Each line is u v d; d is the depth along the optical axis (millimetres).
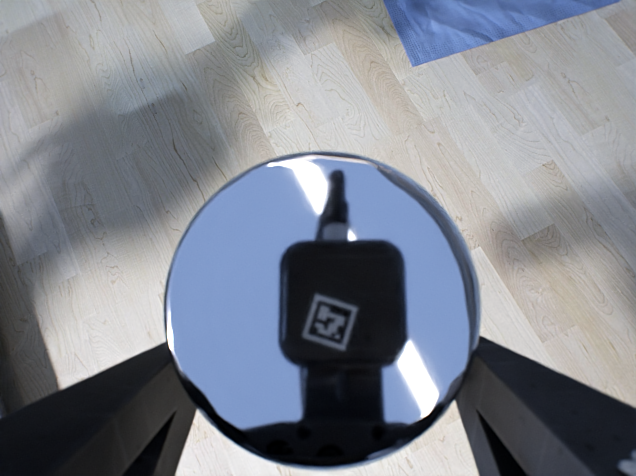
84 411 70
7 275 458
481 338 94
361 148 473
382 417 76
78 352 434
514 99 478
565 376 77
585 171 454
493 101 479
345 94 490
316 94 492
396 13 512
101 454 67
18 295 452
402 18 510
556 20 499
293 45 509
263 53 509
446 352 76
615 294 422
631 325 414
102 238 462
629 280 424
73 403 72
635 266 427
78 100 506
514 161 461
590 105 472
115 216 468
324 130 481
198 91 501
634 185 448
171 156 482
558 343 413
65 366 431
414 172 463
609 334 413
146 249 457
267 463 400
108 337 436
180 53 515
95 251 459
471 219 447
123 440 72
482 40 497
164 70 510
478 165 461
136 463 84
